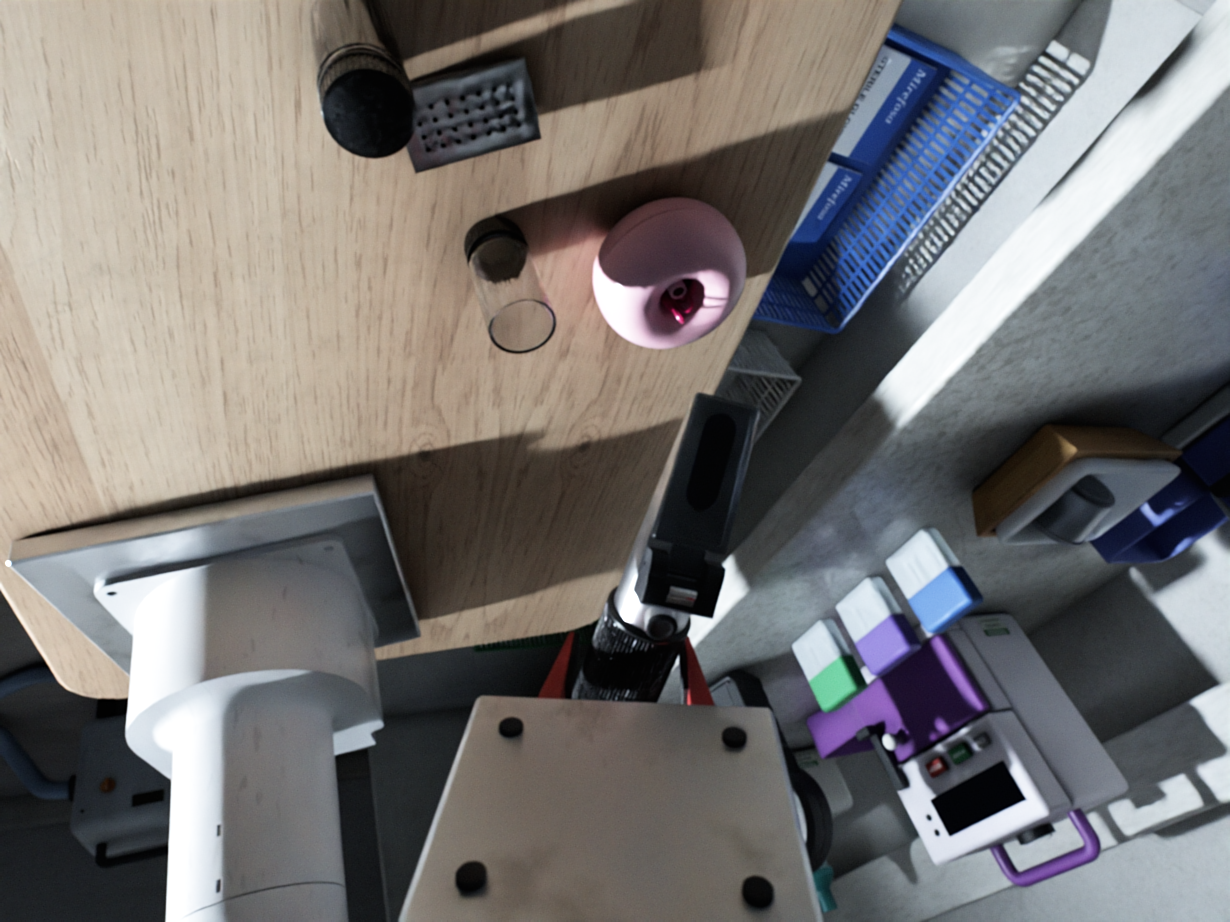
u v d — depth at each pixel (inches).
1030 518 20.83
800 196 14.57
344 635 17.23
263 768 14.90
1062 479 20.03
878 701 32.55
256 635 15.71
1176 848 31.97
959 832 28.99
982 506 22.19
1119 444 20.73
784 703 34.24
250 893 13.57
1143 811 31.34
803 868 5.91
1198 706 29.84
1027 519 20.89
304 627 16.38
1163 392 21.52
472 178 12.31
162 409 14.01
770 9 11.62
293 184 11.53
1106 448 20.14
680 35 11.52
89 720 84.21
